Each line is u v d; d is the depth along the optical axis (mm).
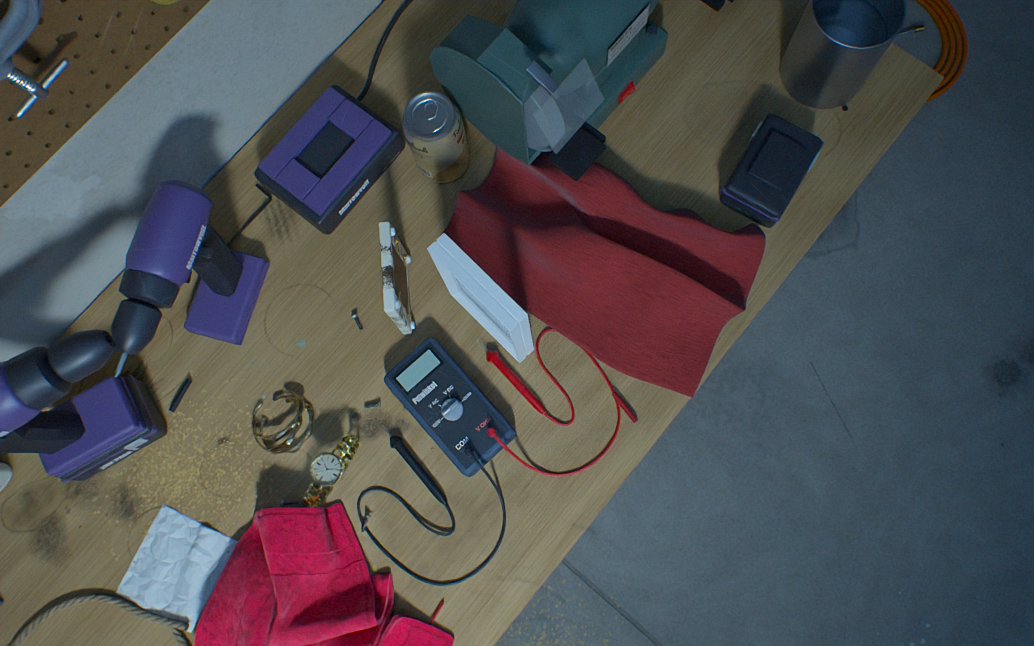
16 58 662
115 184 885
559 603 1720
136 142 870
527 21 832
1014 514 1721
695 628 1696
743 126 992
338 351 947
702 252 944
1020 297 1832
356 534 896
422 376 901
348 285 966
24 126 710
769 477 1763
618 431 910
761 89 1003
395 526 896
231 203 999
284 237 985
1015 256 1855
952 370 1800
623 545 1742
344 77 1034
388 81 1030
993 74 1966
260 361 949
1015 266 1850
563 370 930
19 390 706
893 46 1009
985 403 1779
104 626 885
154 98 850
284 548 850
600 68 882
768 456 1773
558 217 945
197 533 901
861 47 862
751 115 995
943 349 1812
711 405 1806
